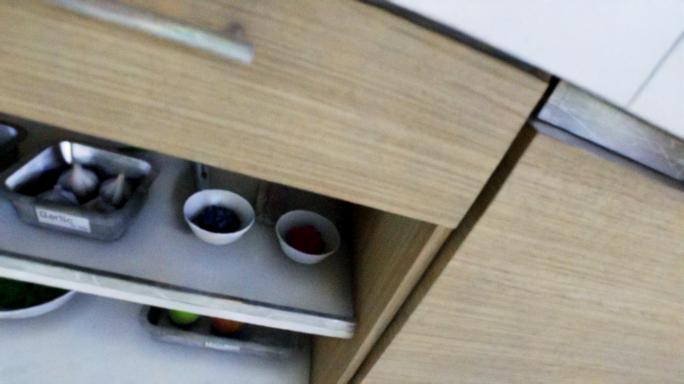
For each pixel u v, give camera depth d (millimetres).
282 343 776
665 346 533
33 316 620
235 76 238
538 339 481
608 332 487
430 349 472
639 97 235
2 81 224
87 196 530
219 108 251
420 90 254
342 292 581
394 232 474
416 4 192
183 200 607
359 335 506
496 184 321
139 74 231
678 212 349
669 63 221
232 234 523
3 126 492
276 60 234
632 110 241
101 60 223
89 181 515
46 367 569
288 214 607
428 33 230
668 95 235
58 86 230
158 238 526
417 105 261
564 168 305
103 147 537
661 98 236
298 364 754
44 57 218
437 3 193
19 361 559
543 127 300
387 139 277
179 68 231
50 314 635
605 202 333
